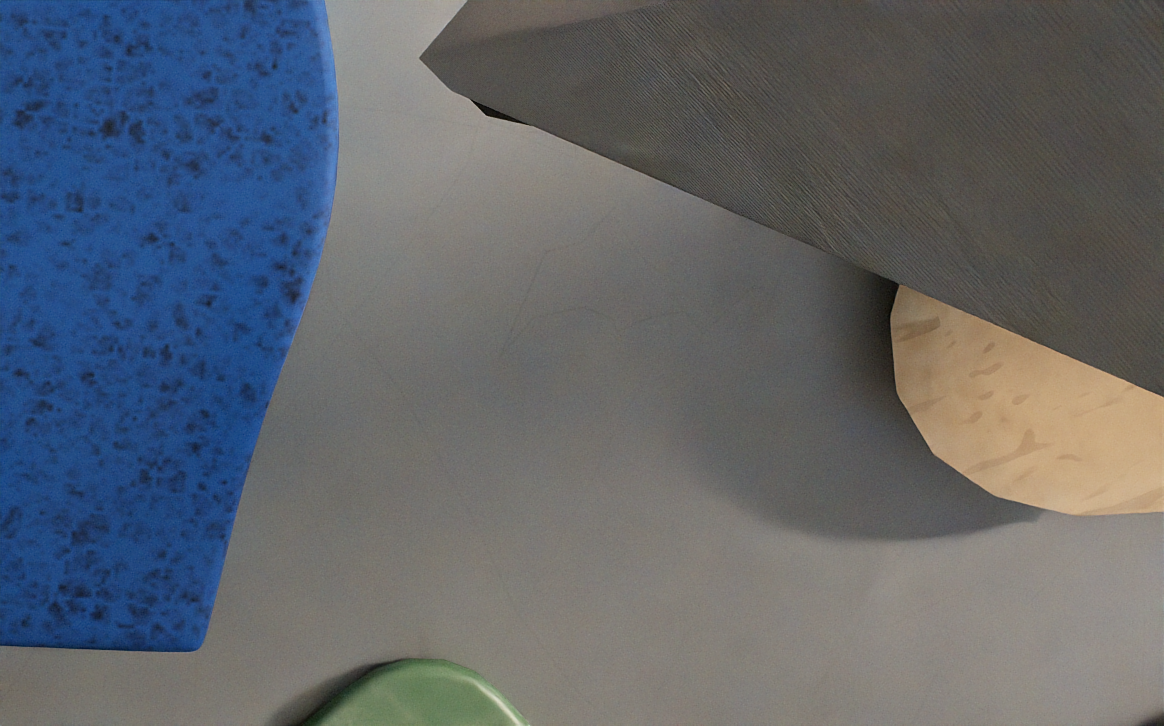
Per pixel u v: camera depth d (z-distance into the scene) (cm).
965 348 34.0
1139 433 34.9
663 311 34.2
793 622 35.5
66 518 30.5
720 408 34.6
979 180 7.1
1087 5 5.5
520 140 33.4
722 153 9.1
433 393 33.9
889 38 6.7
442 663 34.4
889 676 35.9
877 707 35.9
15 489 30.3
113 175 29.8
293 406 33.6
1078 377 34.8
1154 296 6.8
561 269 33.9
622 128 10.0
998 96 6.4
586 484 34.5
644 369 34.3
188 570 30.9
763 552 35.2
